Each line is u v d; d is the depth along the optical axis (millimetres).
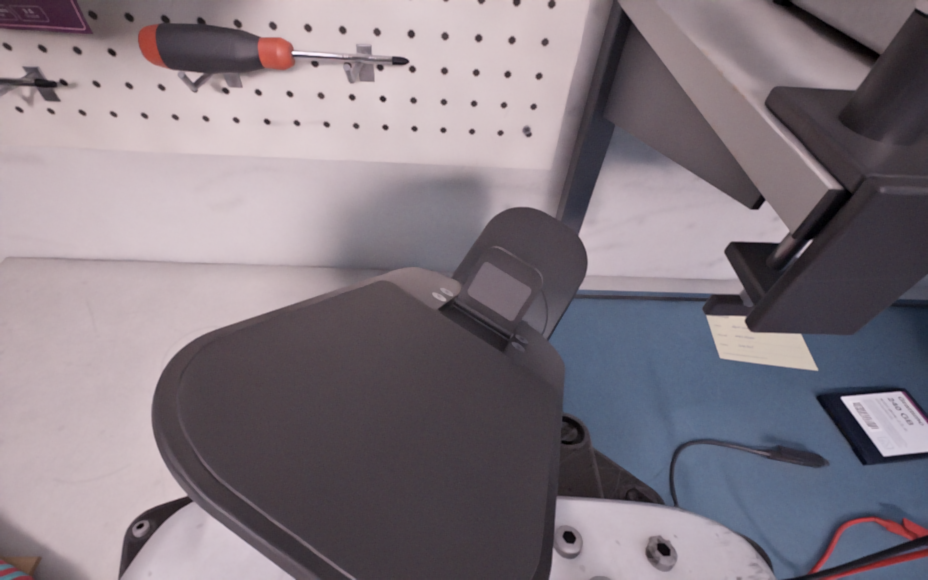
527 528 57
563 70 350
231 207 473
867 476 401
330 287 515
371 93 362
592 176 414
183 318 474
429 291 119
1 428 386
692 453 406
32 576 318
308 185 453
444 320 105
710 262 545
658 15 253
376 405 63
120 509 350
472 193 463
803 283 152
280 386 56
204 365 53
